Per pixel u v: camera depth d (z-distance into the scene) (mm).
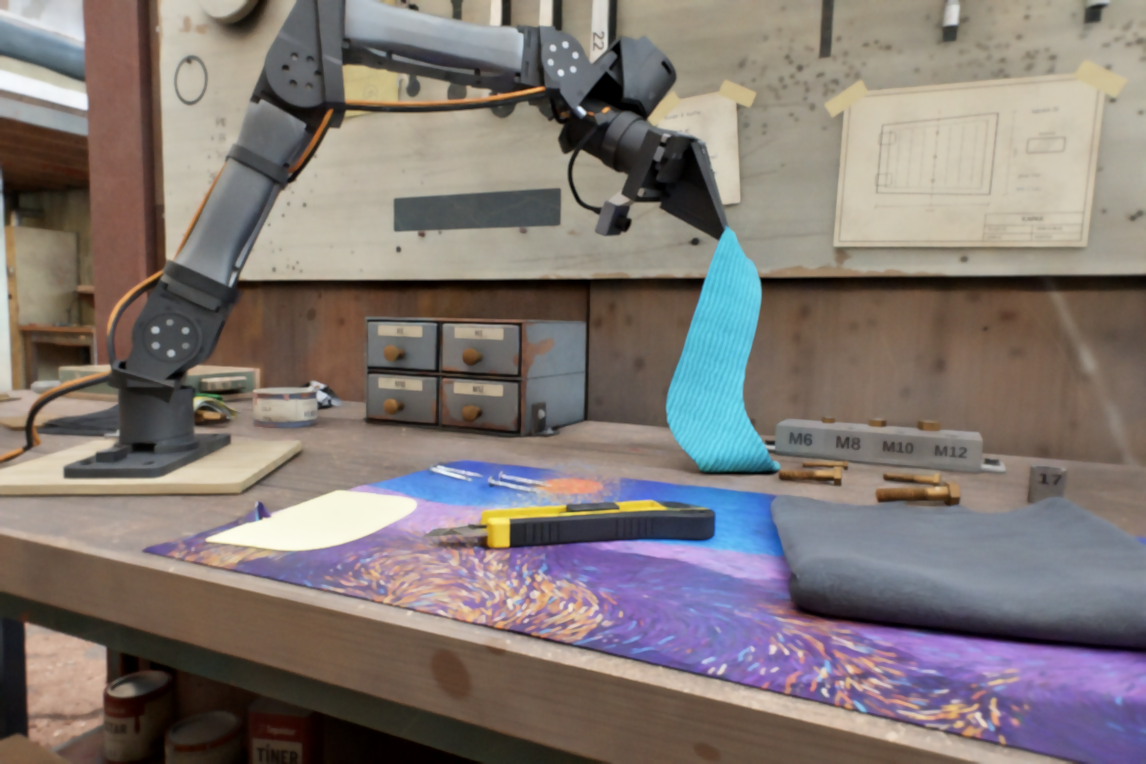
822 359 1017
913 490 638
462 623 370
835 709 295
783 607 397
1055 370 905
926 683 316
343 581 422
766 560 472
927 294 958
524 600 398
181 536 505
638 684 321
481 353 965
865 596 371
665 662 330
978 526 486
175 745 1332
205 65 1435
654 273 1086
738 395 757
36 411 663
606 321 1147
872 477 754
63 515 552
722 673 321
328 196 1331
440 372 1000
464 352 948
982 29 894
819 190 983
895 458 815
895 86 937
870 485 716
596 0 1064
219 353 1507
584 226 1127
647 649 342
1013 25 881
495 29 756
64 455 718
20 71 5043
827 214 980
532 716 345
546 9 1097
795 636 361
